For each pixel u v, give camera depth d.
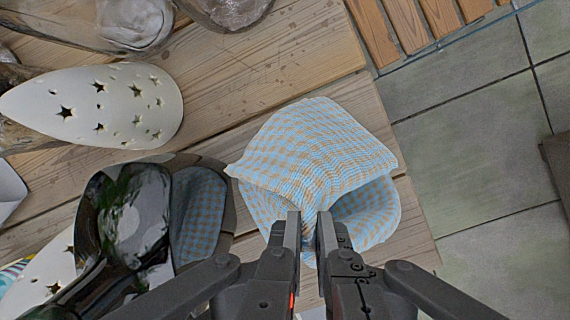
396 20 0.524
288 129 0.189
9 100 0.166
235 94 0.293
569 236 1.004
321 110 0.231
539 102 0.938
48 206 0.339
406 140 1.001
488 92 0.948
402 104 0.981
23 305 0.200
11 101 0.166
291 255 0.101
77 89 0.194
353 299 0.073
